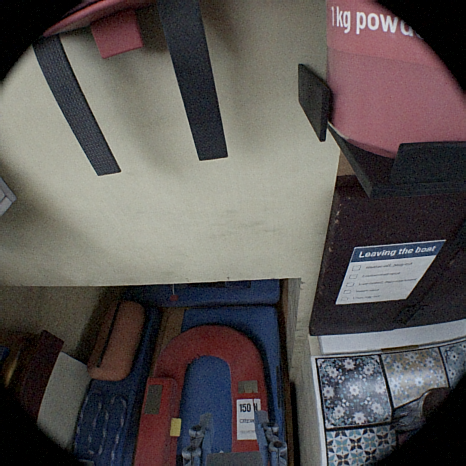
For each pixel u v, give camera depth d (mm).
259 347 712
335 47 79
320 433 286
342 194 181
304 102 121
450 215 181
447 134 66
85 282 322
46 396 541
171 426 539
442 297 276
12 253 284
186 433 576
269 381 638
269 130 158
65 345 760
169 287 902
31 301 705
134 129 162
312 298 317
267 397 584
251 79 136
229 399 624
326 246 231
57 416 557
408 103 67
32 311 701
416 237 202
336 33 75
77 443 563
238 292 853
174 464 499
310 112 111
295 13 110
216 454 119
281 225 222
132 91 143
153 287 930
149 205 212
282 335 793
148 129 161
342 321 331
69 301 814
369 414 286
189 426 587
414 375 305
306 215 211
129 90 142
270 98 143
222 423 584
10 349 507
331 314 316
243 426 525
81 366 691
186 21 91
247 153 171
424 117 66
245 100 145
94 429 598
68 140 168
